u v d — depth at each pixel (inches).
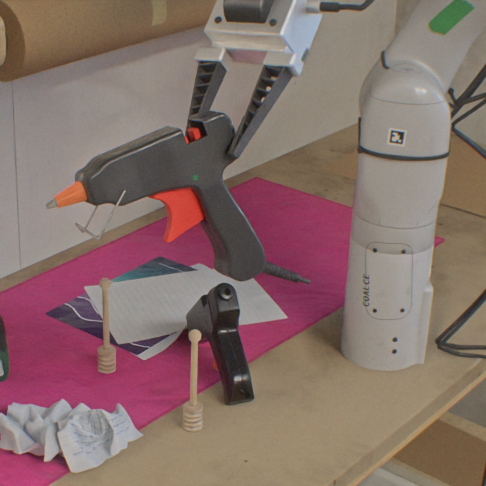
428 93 44.54
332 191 68.33
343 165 71.96
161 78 62.93
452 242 62.17
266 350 51.96
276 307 55.42
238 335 48.45
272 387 49.35
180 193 33.54
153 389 49.18
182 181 33.07
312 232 63.10
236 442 45.79
